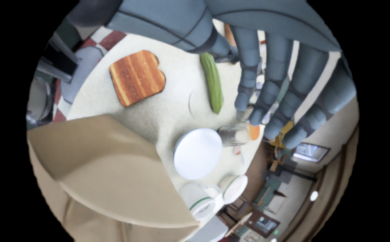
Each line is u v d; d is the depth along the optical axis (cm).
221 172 34.3
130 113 18.2
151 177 8.3
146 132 20.3
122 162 7.1
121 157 7.7
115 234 6.6
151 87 18.5
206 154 25.7
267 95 7.7
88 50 39.5
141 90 17.5
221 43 5.2
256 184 316.1
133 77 16.3
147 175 8.1
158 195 6.3
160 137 22.0
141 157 11.0
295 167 288.5
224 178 36.0
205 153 25.8
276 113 7.1
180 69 22.1
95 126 8.2
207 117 27.6
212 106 26.2
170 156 23.7
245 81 8.6
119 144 9.7
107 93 15.1
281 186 299.7
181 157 23.4
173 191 7.9
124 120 17.7
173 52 20.5
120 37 68.9
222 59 7.5
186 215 5.3
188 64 22.8
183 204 6.6
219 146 23.6
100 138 7.3
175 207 5.8
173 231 5.6
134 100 17.2
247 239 210.7
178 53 21.1
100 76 13.5
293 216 142.9
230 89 30.9
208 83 24.4
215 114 28.9
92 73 12.3
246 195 285.5
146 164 10.2
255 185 312.1
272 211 242.5
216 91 23.9
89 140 5.5
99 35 52.1
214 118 28.9
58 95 37.9
